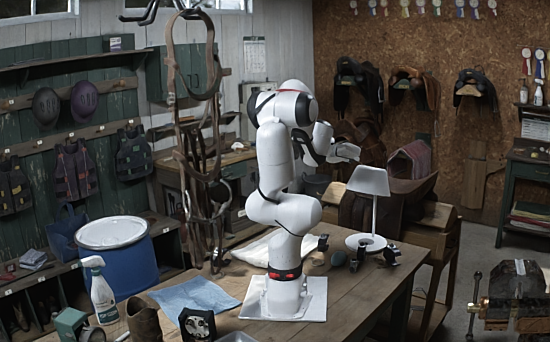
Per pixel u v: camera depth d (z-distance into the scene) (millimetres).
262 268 1685
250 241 1934
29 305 2133
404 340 1890
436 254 1929
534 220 3136
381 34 4090
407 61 3992
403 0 3773
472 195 3735
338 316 1344
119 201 3025
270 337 1246
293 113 1213
